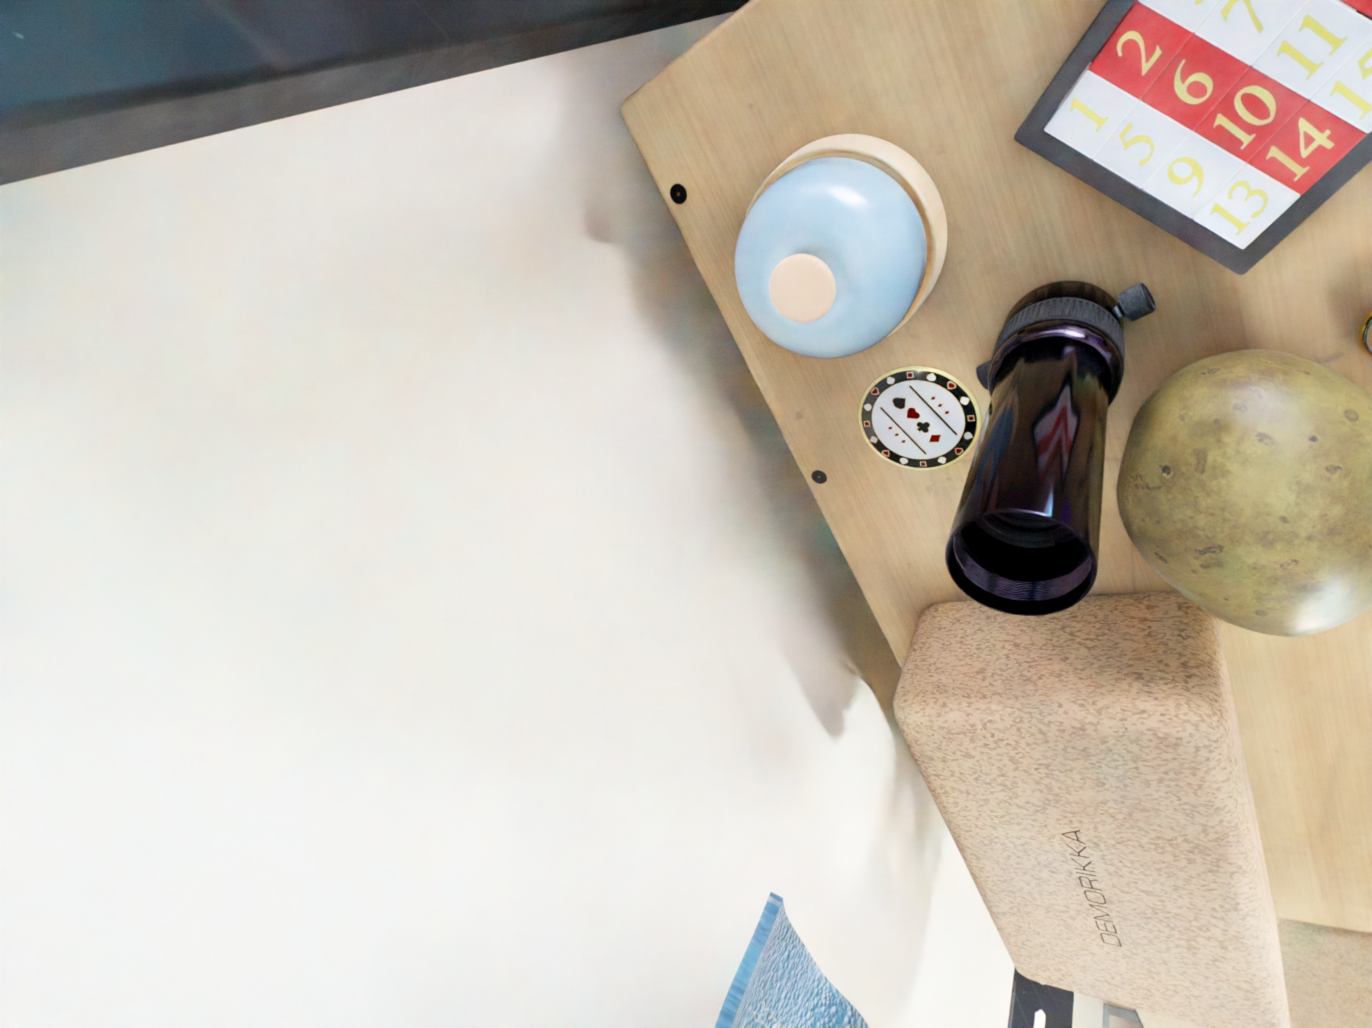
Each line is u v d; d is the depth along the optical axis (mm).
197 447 188
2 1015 145
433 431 244
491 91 289
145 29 132
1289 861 342
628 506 313
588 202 325
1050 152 208
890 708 481
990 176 227
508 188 288
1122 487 221
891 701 484
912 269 225
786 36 230
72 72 122
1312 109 178
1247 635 281
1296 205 189
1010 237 235
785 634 395
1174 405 201
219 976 174
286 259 214
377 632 218
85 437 170
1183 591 224
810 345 247
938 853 503
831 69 230
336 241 228
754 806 348
